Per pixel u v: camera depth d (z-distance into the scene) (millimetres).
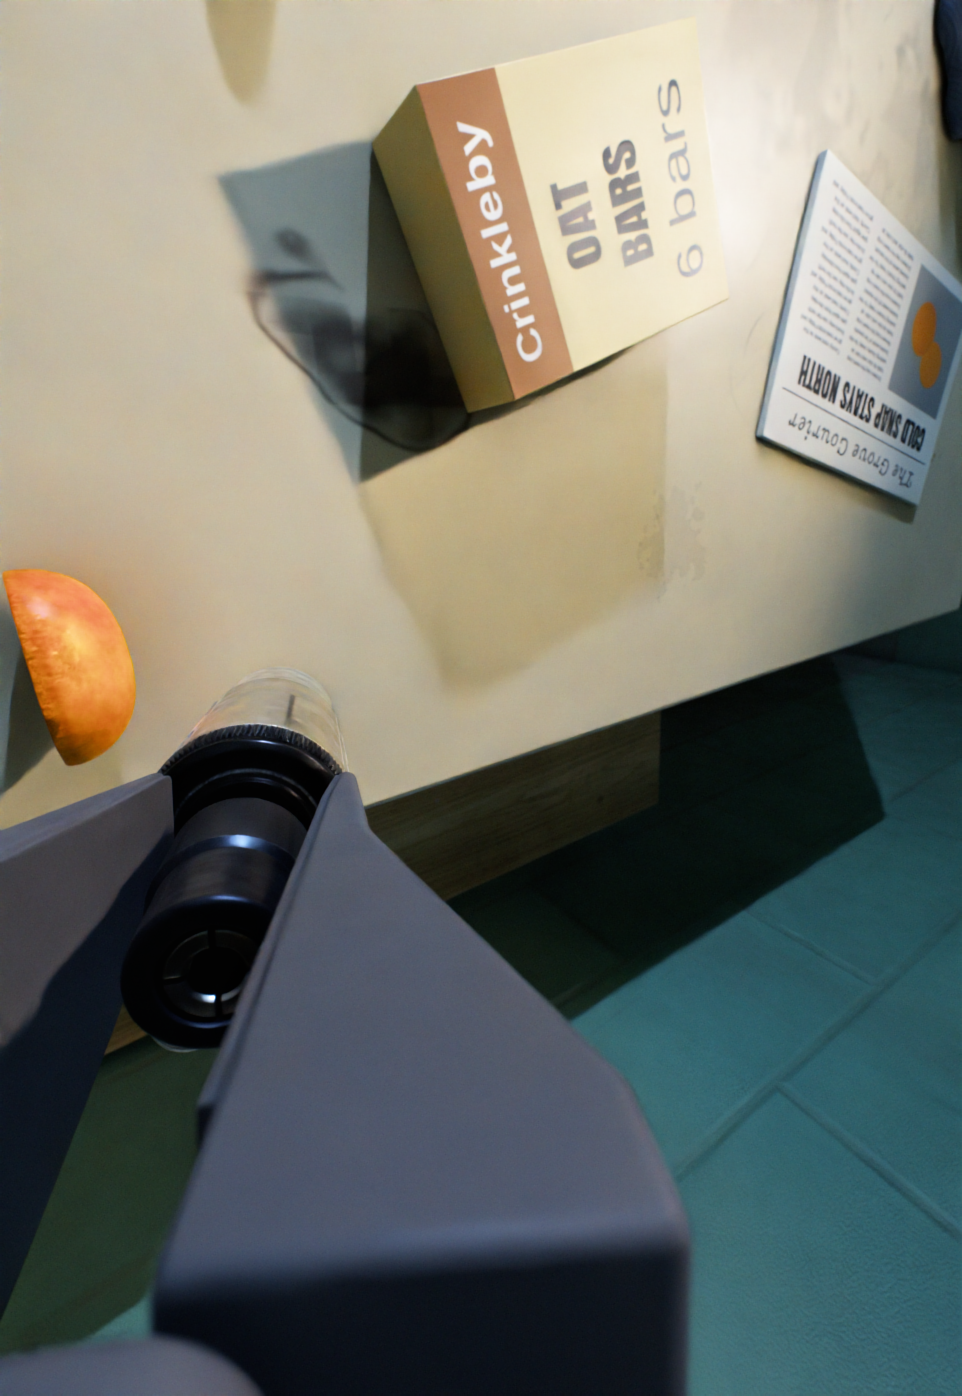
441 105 245
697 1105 581
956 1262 464
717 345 421
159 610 274
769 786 1168
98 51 223
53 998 68
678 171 315
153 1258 494
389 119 258
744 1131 556
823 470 524
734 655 517
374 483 313
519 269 280
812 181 433
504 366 288
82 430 243
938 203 520
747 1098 585
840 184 441
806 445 493
